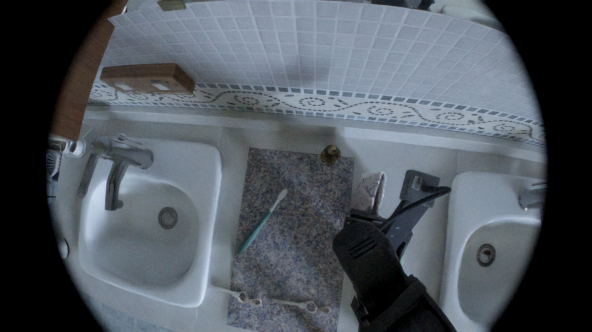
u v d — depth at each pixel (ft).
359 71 0.916
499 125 1.185
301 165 1.672
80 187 1.177
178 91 1.125
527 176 1.522
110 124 1.874
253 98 1.312
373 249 0.694
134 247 1.995
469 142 1.405
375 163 1.639
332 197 1.620
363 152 1.657
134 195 2.050
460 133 1.394
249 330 1.537
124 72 1.001
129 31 0.753
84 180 1.190
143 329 4.295
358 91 1.085
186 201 2.053
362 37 0.713
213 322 1.563
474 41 0.620
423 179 0.777
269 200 1.653
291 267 1.573
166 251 2.025
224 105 1.471
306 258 1.574
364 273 0.693
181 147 1.714
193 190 1.657
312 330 1.498
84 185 1.179
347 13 0.620
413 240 1.540
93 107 1.657
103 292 1.658
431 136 1.412
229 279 1.602
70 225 1.773
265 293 1.561
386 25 0.642
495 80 0.787
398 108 1.209
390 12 0.589
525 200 1.380
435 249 1.518
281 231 1.615
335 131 1.566
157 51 0.894
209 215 1.622
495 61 0.679
